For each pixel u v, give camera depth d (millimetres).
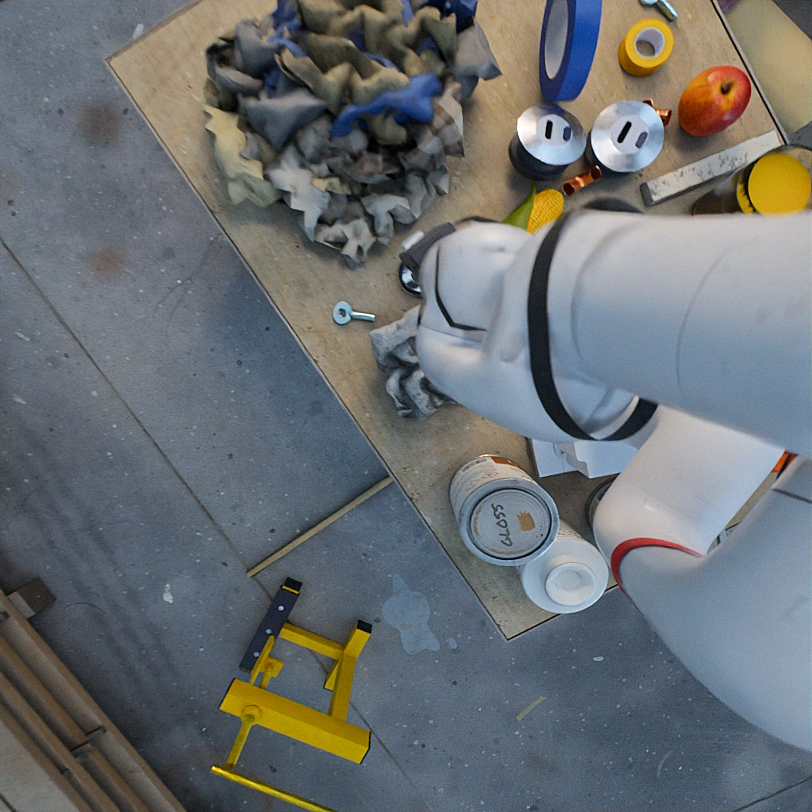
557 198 555
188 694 1528
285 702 1179
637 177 594
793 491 186
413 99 480
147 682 1522
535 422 240
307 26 499
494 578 670
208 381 1385
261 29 526
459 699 1525
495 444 643
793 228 140
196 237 1328
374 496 1431
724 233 157
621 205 240
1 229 1327
